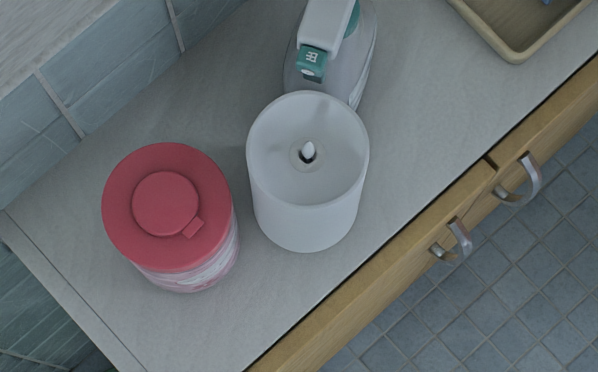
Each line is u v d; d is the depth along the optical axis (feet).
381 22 3.190
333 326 3.298
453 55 3.174
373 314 4.986
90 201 3.098
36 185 3.106
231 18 3.190
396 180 3.111
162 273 2.686
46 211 3.093
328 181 2.567
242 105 3.147
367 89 3.156
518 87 3.158
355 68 2.797
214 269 2.839
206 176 2.621
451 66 3.168
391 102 3.150
